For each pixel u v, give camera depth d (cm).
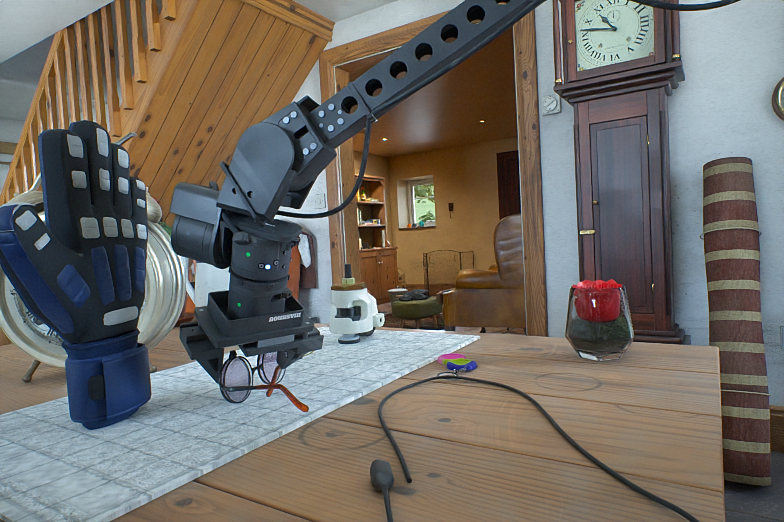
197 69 261.2
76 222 45.6
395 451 40.2
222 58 265.6
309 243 315.9
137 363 50.0
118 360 47.8
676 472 34.3
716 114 202.5
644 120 197.5
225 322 48.1
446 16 44.4
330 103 46.6
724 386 175.6
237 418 48.8
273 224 49.5
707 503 30.3
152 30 246.5
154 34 247.3
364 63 299.8
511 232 374.9
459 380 58.8
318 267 320.5
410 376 61.6
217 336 48.3
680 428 41.6
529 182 242.5
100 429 47.7
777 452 197.7
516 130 652.1
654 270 199.1
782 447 196.6
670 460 36.1
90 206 47.7
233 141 316.7
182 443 43.2
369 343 80.5
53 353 67.6
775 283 195.9
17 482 37.4
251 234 47.4
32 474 38.7
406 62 45.2
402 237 806.1
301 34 287.0
